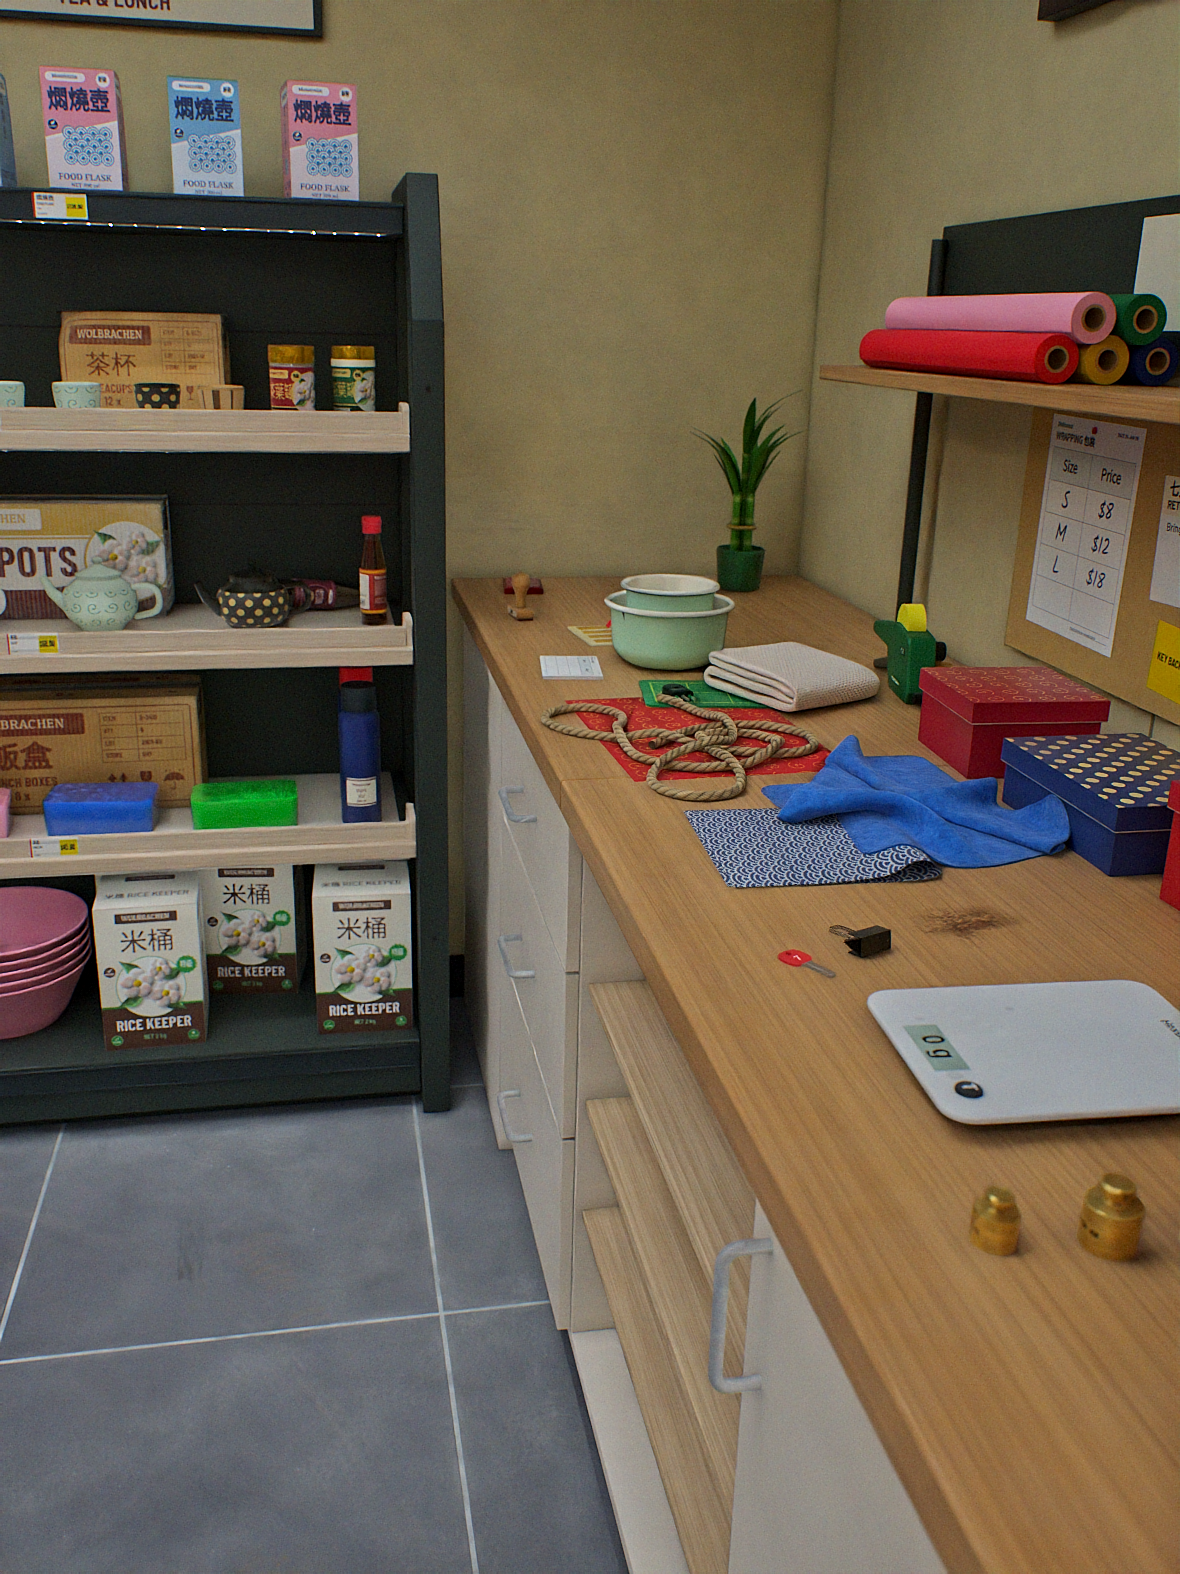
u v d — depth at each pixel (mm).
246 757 2643
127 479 2443
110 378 2250
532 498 2611
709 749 1555
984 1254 739
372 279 2416
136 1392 1826
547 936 1758
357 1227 2168
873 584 2384
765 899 1190
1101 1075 886
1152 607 1568
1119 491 1623
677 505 2670
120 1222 2165
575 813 1404
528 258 2474
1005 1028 943
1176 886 1189
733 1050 940
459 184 2413
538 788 1787
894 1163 818
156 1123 2431
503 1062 2271
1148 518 1569
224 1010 2543
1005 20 1868
